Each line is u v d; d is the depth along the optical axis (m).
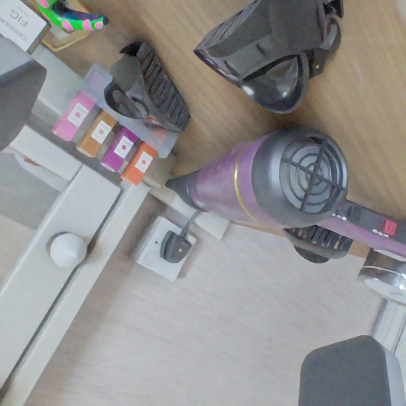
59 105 0.383
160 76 0.288
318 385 0.082
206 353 0.746
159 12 0.232
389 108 0.210
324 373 0.083
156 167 0.467
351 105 0.224
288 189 0.263
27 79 0.056
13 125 0.065
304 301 0.945
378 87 0.199
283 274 0.871
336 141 0.268
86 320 0.569
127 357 0.627
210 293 0.729
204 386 0.756
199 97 0.309
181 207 0.606
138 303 0.625
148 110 0.300
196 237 0.685
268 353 0.879
